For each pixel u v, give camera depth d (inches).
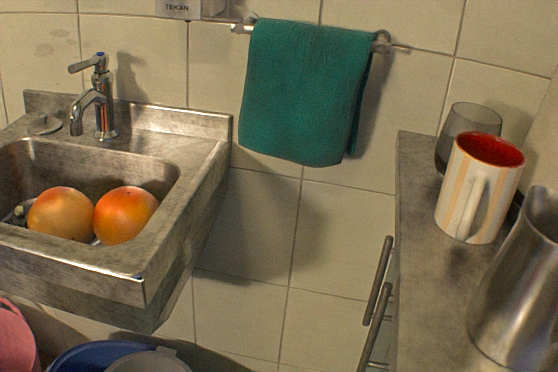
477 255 19.81
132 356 41.54
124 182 31.13
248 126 28.23
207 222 30.65
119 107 32.35
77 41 30.73
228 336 43.35
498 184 18.67
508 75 26.23
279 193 33.98
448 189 20.32
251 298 40.07
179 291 31.19
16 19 30.59
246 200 34.87
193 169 29.01
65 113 33.52
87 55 31.16
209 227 33.07
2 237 22.21
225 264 38.59
